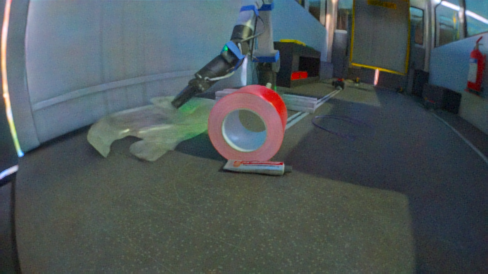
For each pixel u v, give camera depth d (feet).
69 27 1.310
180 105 1.603
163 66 2.711
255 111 1.063
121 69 2.137
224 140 1.173
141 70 2.409
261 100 1.033
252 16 1.671
